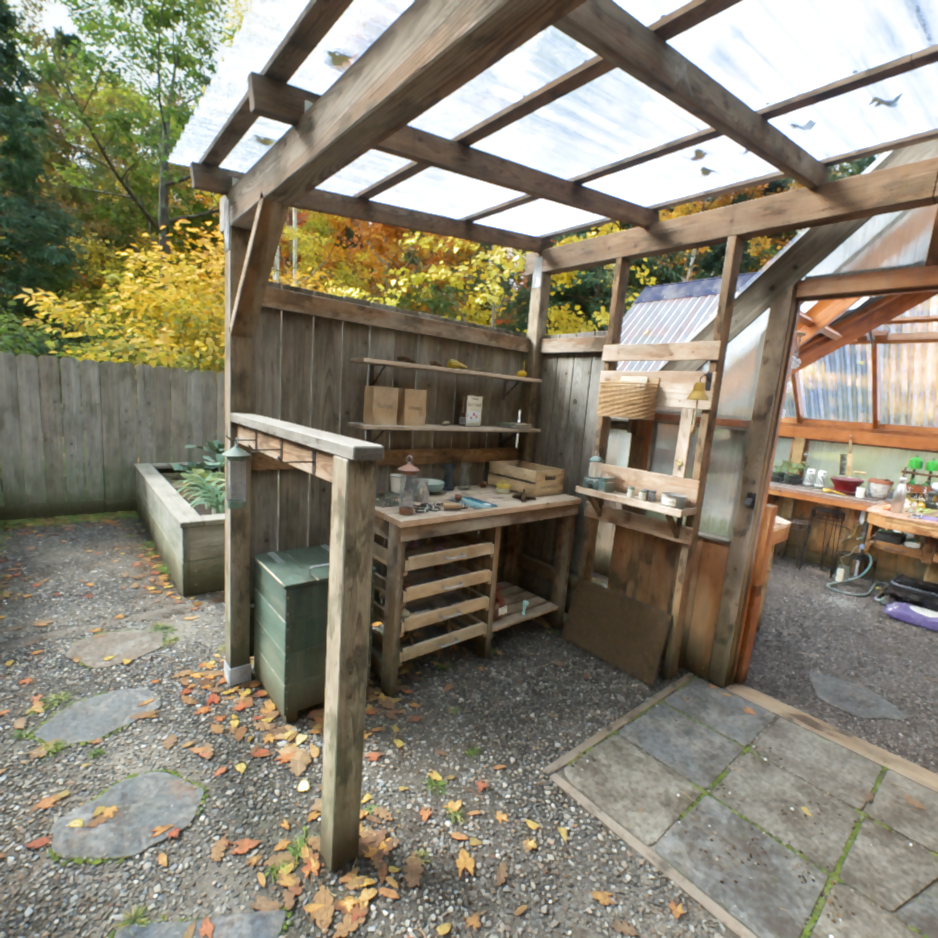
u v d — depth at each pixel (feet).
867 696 8.398
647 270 39.038
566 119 5.379
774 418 7.671
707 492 8.490
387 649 7.369
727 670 8.299
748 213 7.115
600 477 8.670
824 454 15.895
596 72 4.289
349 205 7.382
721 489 8.307
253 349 7.041
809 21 3.849
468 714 7.137
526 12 2.503
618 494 8.627
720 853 5.162
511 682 8.025
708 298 14.106
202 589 10.412
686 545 8.034
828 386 14.934
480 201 8.131
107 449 15.499
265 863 4.678
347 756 4.525
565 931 4.300
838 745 7.058
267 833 5.020
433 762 6.138
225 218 6.459
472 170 5.797
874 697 8.383
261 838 4.966
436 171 6.725
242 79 4.459
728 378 8.146
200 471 14.351
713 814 5.660
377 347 8.310
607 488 8.651
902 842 5.479
